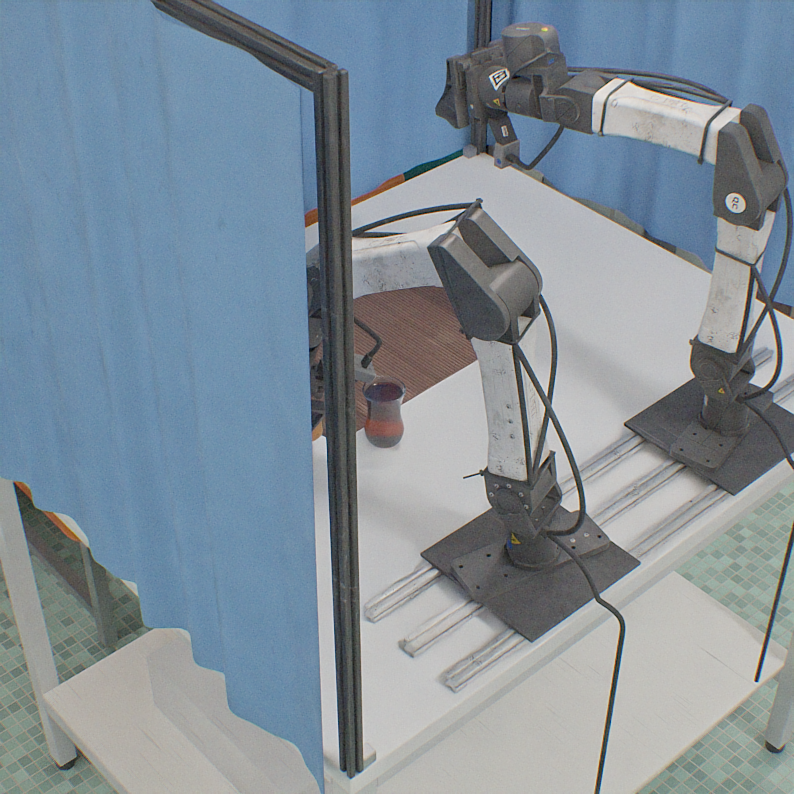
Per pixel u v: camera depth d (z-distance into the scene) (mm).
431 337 2228
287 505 1370
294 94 1059
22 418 1837
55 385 1744
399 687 1702
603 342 2221
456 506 1941
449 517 1925
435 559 1828
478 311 1587
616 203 2510
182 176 1232
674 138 1798
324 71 1075
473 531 1866
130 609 2991
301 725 1580
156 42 1190
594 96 1830
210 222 1240
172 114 1201
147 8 1184
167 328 1407
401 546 1883
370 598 1812
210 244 1255
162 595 1738
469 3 2507
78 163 1379
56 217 1502
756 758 2690
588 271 2370
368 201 2539
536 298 1629
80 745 2473
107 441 1685
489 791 2366
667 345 2215
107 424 1665
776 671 2560
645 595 2705
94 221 1412
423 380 2146
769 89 2148
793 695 2581
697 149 1783
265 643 1551
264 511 1420
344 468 1311
